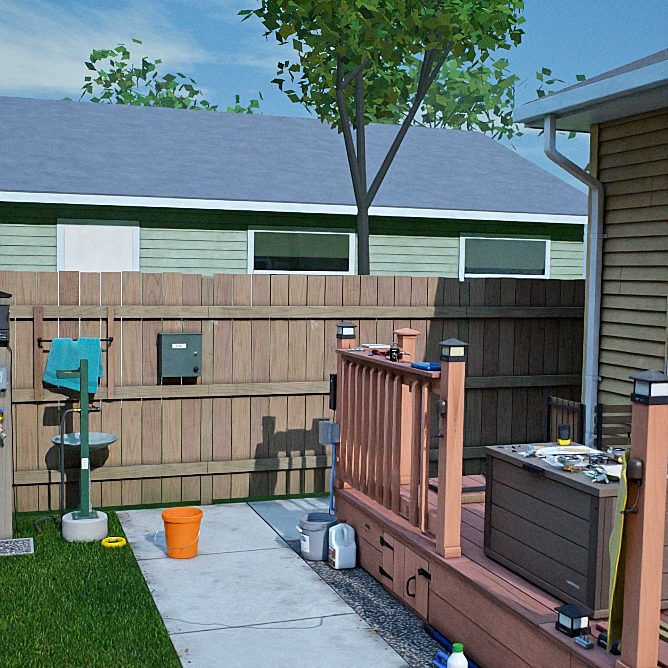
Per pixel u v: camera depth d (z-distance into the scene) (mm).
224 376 6954
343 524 5551
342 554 5501
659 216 6026
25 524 6271
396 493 4952
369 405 5282
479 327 7663
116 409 6698
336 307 7179
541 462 4097
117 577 5283
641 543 3051
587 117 6404
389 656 4258
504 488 4311
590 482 3709
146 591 5072
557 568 3891
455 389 4418
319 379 7214
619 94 5669
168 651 4239
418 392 4693
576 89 6028
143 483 6802
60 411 6564
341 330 5828
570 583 3800
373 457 5279
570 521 3800
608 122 6534
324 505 7028
